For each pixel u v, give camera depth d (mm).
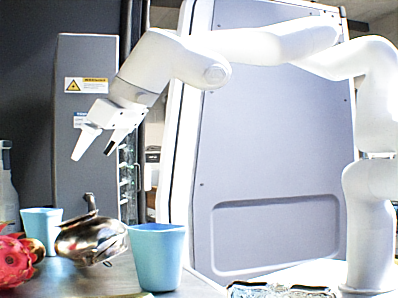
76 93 903
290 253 1601
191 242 1452
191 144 1476
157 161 5042
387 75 799
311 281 885
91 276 601
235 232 1516
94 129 626
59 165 882
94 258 611
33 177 1251
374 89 814
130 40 1300
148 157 5011
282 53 732
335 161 1698
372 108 810
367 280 769
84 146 641
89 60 916
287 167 1606
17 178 1235
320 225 1663
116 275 610
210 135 1493
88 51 917
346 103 1743
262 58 758
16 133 1225
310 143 1655
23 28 1203
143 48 626
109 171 916
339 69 857
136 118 706
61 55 897
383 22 4227
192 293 519
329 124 1699
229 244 1504
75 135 897
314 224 1651
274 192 1577
